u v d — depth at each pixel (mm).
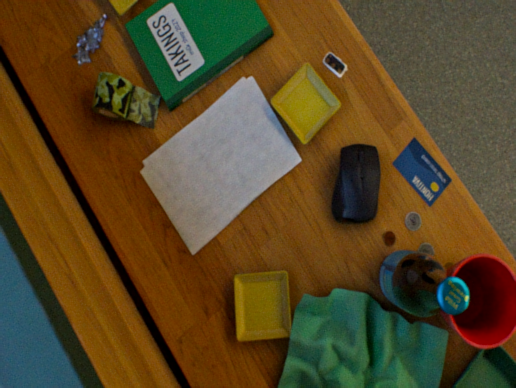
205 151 810
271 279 773
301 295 776
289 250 786
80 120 825
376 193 758
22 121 786
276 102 810
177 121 821
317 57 832
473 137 1699
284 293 765
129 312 748
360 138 810
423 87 1729
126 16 850
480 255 681
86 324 573
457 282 520
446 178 796
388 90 821
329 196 797
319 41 836
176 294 780
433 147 805
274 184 802
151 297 780
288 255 785
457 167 1685
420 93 1726
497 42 1747
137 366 650
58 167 830
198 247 787
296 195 799
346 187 760
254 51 836
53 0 858
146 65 821
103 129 822
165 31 829
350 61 830
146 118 822
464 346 759
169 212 797
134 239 794
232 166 806
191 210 797
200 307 776
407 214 790
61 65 840
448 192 794
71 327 535
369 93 821
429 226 787
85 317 582
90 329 576
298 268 782
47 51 844
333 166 804
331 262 782
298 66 830
